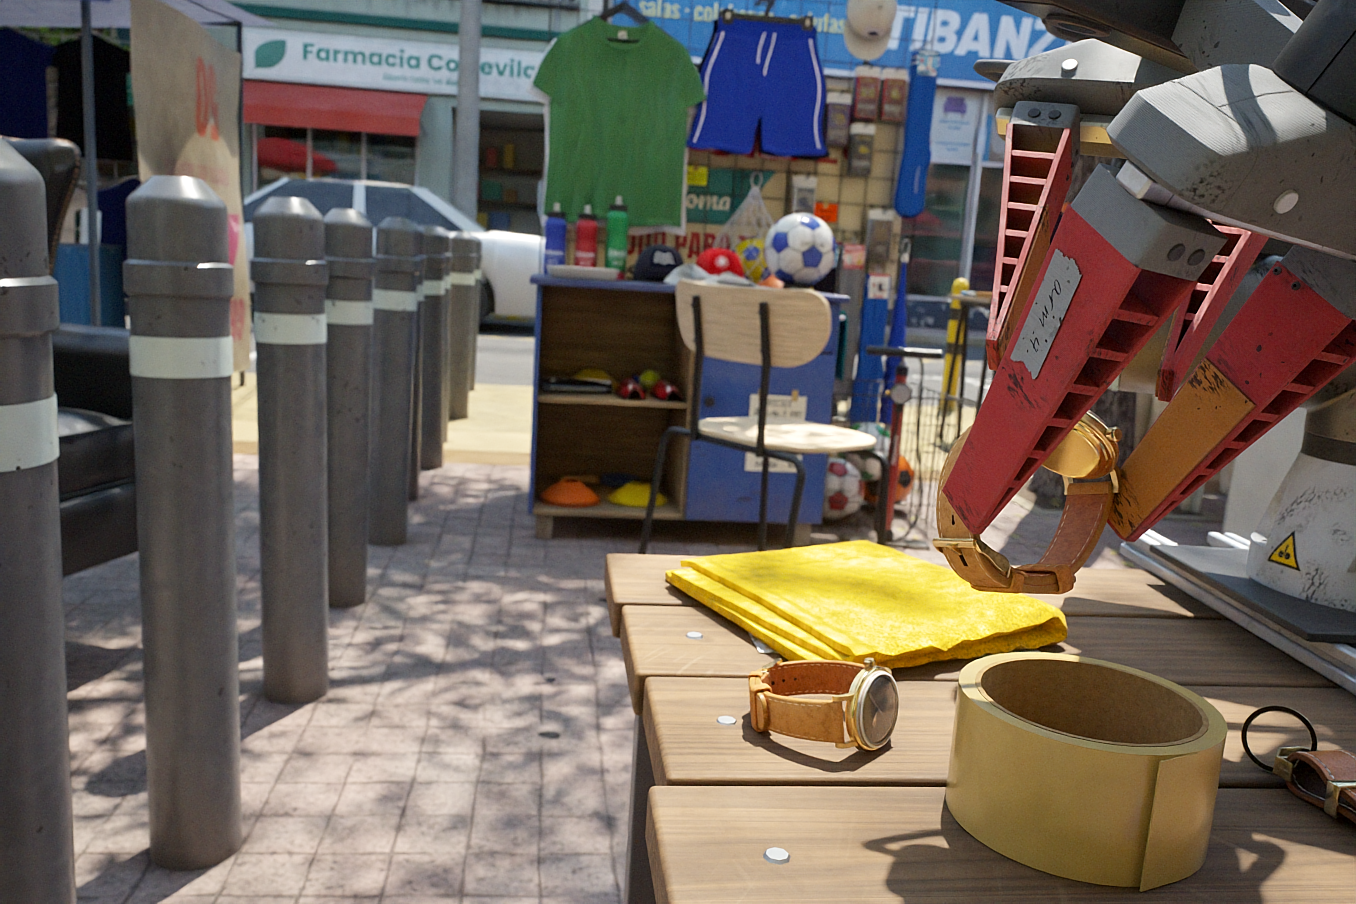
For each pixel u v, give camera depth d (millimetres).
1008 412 305
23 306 819
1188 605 708
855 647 538
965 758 403
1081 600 704
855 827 400
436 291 4098
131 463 2121
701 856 374
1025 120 413
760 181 3882
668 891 354
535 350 3184
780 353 2393
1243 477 3231
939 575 671
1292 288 315
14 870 892
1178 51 307
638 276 3519
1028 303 293
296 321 1912
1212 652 620
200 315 1386
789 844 385
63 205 2218
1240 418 325
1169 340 355
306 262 1902
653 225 3910
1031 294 292
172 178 1368
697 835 387
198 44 5038
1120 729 441
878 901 354
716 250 3542
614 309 3669
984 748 391
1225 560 723
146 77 4541
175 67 4790
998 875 374
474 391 6559
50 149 2170
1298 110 247
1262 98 250
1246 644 638
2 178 796
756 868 368
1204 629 661
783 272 3291
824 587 635
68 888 947
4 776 872
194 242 1368
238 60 5793
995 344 376
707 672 541
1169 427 346
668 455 3709
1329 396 641
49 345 865
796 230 3247
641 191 3834
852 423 4155
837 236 4137
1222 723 393
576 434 3733
